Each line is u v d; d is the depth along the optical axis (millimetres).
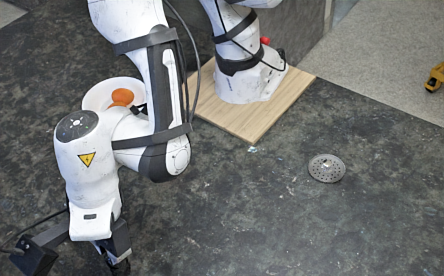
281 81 1243
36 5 2973
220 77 1184
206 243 948
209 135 1153
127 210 1024
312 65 2419
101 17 666
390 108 1151
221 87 1200
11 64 1448
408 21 2589
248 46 1084
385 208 960
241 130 1136
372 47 2468
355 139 1094
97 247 868
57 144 688
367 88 2259
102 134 700
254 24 1064
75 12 1620
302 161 1066
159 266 924
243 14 1059
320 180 1015
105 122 721
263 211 986
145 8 661
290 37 2223
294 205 988
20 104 1311
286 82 1238
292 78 1247
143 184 1069
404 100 2178
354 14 2689
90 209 741
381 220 942
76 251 967
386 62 2374
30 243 716
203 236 960
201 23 2037
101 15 664
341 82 2308
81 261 950
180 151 724
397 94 2210
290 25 2167
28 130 1234
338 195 993
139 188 1063
